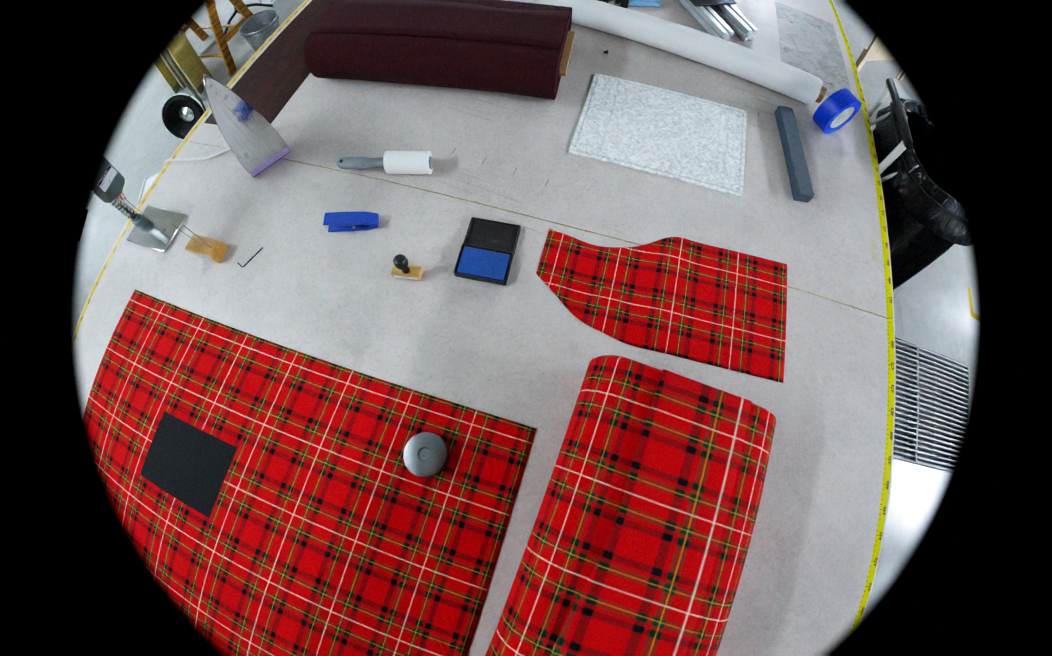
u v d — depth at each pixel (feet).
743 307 2.548
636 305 2.554
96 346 2.458
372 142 3.051
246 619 1.895
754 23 3.678
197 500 2.116
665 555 1.641
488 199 2.849
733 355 2.435
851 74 3.458
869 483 2.148
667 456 1.787
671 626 1.538
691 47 3.235
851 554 2.008
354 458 2.227
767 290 2.591
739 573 1.680
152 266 2.685
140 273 2.666
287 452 2.233
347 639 1.888
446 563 2.038
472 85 3.061
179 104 6.544
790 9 3.834
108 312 2.555
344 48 2.953
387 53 2.937
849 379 2.378
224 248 2.684
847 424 2.278
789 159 2.931
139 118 7.433
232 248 2.725
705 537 1.664
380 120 3.135
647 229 2.760
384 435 2.274
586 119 3.107
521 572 1.761
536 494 2.168
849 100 2.773
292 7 8.578
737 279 2.619
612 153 2.982
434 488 2.174
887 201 3.274
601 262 2.663
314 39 2.962
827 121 2.931
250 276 2.644
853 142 3.102
